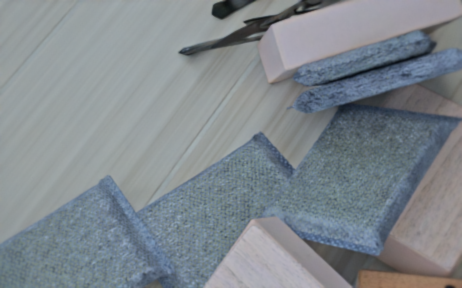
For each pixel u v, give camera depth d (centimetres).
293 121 73.7
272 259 58.5
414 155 62.6
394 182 61.3
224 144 72.8
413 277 61.9
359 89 63.9
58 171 72.1
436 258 62.2
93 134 73.7
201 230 67.4
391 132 64.9
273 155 71.1
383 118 66.3
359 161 63.7
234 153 70.7
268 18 69.3
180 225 67.7
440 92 74.6
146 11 79.8
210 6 79.8
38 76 76.7
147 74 76.4
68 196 71.0
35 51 78.1
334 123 67.6
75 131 73.9
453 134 68.4
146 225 67.9
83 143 73.3
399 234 63.2
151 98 75.2
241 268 59.6
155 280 67.2
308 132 73.1
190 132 73.5
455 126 64.5
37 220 70.0
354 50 63.6
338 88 64.3
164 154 72.5
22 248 66.9
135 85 75.9
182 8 79.8
